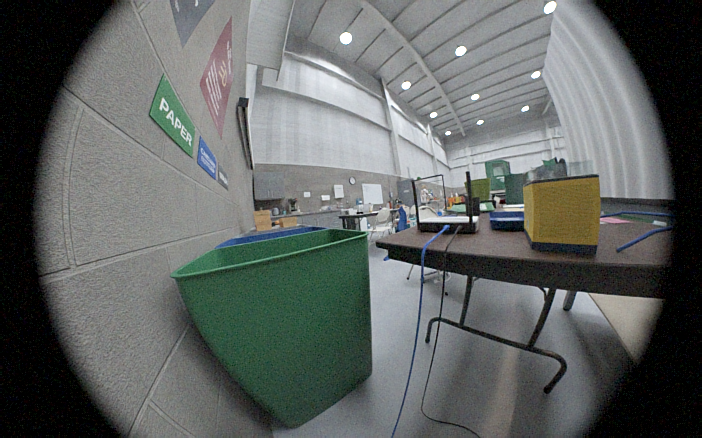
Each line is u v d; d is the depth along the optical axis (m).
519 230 0.226
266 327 0.221
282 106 3.579
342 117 5.112
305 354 0.268
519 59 2.943
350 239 0.360
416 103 9.323
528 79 3.843
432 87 7.287
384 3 2.358
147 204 0.119
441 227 0.363
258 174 2.939
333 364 0.319
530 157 7.924
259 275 0.226
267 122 3.363
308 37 3.647
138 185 0.097
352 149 5.455
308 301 0.287
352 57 5.213
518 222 0.227
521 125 7.819
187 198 0.268
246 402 0.182
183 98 0.175
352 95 5.513
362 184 5.519
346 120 5.271
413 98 8.731
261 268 0.229
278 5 0.759
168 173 0.179
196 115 0.264
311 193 4.180
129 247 0.075
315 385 0.272
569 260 0.069
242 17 0.293
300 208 3.950
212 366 0.161
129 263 0.070
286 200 3.691
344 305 0.352
